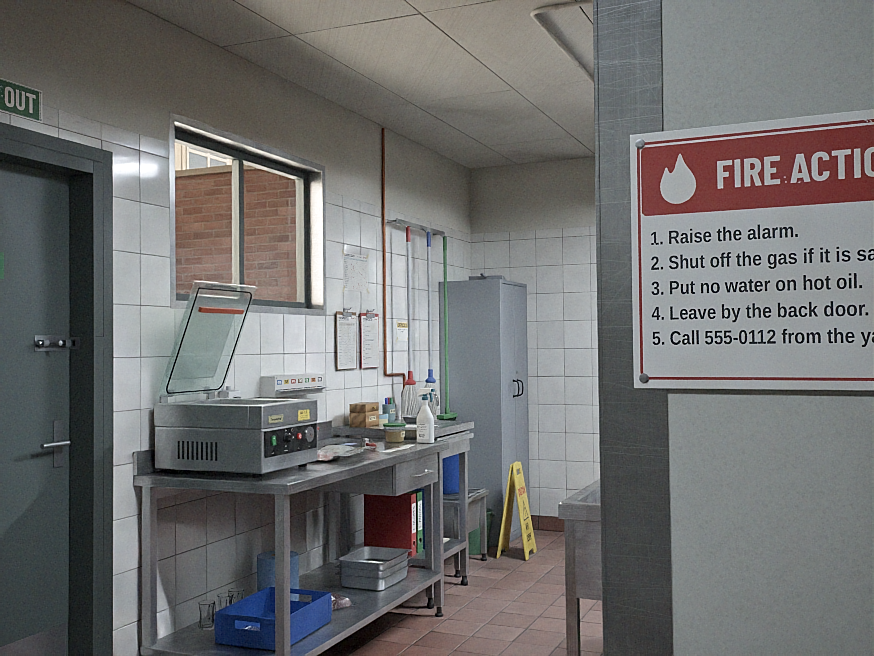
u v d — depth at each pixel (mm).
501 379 6090
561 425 6562
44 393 3256
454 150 6242
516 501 6327
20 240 3174
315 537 4716
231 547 4056
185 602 3763
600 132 728
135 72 3554
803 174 665
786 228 669
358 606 3961
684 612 697
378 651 4035
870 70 653
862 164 650
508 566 5543
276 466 3424
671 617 699
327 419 4852
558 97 4937
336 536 4776
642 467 710
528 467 6596
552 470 6583
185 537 3769
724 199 687
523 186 6711
